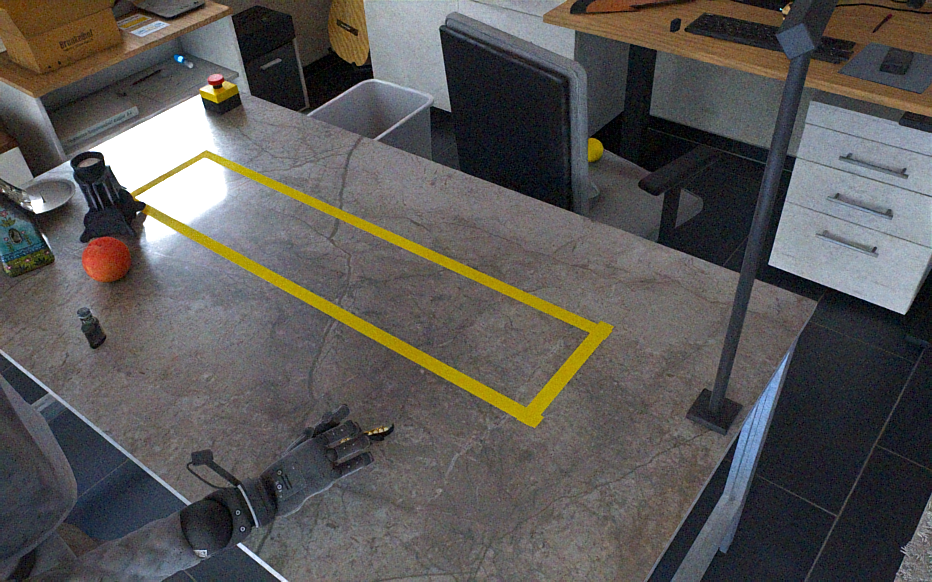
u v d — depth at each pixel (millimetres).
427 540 1009
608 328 1281
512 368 1228
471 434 1135
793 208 2310
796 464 1944
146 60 3087
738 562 1758
